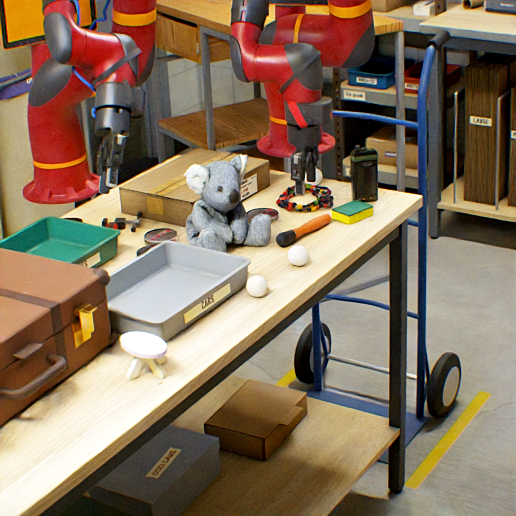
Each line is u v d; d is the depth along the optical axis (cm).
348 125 514.8
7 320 185.2
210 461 272.1
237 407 292.1
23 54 429.3
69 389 193.2
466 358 367.2
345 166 499.9
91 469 174.1
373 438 288.6
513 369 358.9
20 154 405.4
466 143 440.0
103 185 235.7
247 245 245.9
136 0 260.1
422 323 320.8
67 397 190.7
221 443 285.6
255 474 276.5
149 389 192.2
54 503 173.0
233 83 562.9
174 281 230.3
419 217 307.3
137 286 228.8
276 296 222.6
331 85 530.1
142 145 559.7
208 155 281.0
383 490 303.7
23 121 402.4
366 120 530.8
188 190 259.4
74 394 191.6
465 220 472.6
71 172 275.5
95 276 199.4
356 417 298.2
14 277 200.6
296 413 288.1
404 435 295.6
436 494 300.5
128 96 235.0
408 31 500.7
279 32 279.0
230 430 294.8
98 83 236.3
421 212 306.4
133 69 237.1
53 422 183.5
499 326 386.0
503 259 435.6
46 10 234.4
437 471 310.3
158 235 249.9
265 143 305.0
